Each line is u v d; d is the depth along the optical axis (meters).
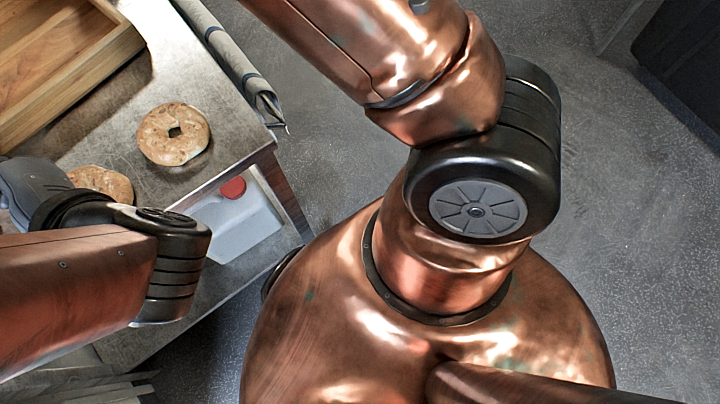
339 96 1.724
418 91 0.321
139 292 0.316
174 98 0.727
